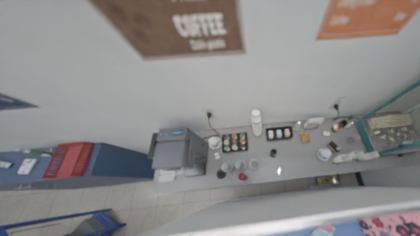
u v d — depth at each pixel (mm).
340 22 418
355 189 752
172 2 332
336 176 1767
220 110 815
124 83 549
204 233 313
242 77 588
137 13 345
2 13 319
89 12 334
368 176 1599
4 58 411
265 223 324
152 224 1595
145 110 734
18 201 1683
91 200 1690
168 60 476
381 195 488
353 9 389
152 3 330
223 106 779
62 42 388
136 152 1341
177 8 344
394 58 581
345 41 481
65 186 1339
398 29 460
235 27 399
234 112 855
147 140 1123
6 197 1700
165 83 572
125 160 1223
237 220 388
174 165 625
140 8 336
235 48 460
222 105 769
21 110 630
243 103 773
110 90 575
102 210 1556
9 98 554
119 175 1159
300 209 427
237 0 342
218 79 583
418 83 631
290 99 787
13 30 350
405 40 504
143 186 1754
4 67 436
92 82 527
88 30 368
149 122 856
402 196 428
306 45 479
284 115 969
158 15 353
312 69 588
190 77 557
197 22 377
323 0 363
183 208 1660
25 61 426
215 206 783
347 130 1043
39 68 452
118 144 1136
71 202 1681
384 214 329
